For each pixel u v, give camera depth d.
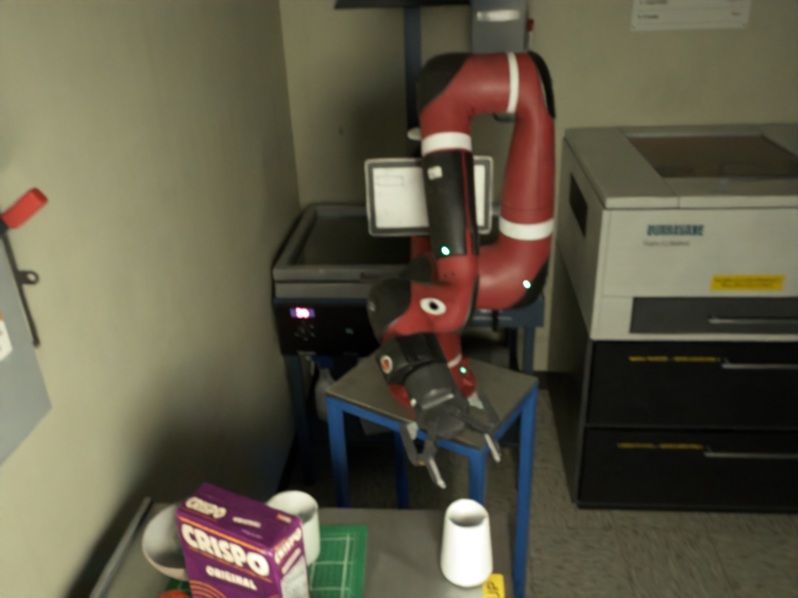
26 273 0.835
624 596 2.173
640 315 2.059
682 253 1.969
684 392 2.194
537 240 1.375
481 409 1.594
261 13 2.311
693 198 1.899
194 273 1.724
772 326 2.044
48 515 1.108
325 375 2.604
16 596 1.028
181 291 1.643
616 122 2.645
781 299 2.006
